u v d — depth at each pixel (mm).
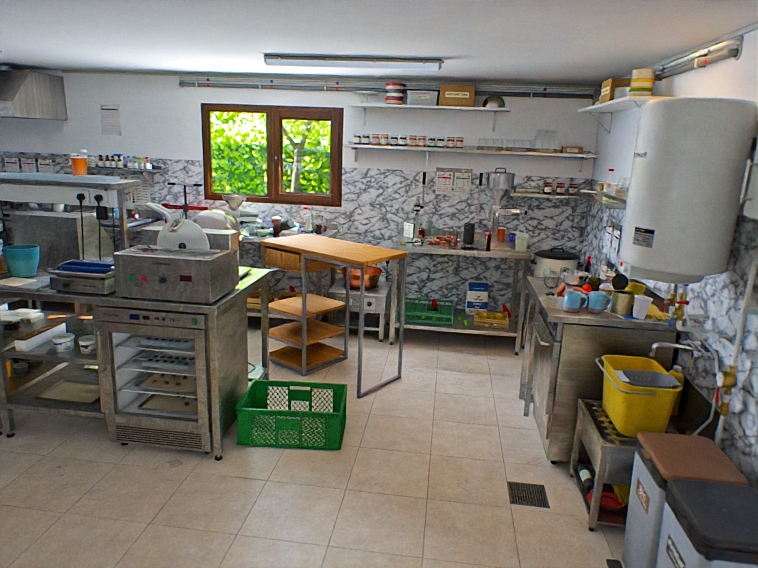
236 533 2523
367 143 5036
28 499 2696
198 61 4372
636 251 2418
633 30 2623
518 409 3830
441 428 3531
